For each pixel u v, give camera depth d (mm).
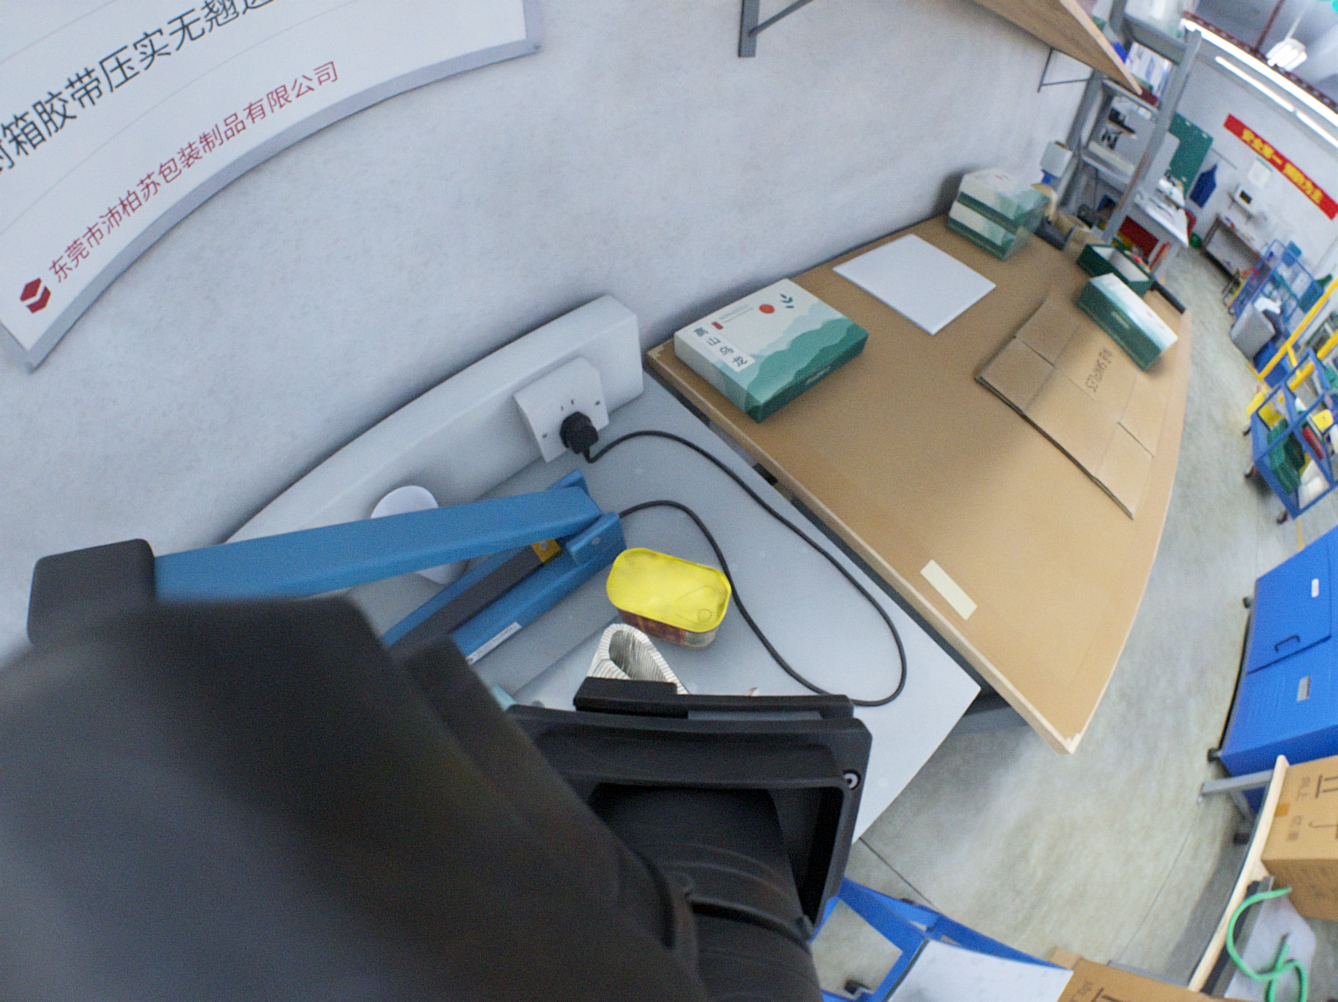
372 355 375
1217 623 1189
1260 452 1513
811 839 115
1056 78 826
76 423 148
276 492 375
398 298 358
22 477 106
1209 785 821
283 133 180
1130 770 958
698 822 85
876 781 372
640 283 561
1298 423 1144
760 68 408
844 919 836
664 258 556
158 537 271
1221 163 2791
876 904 559
